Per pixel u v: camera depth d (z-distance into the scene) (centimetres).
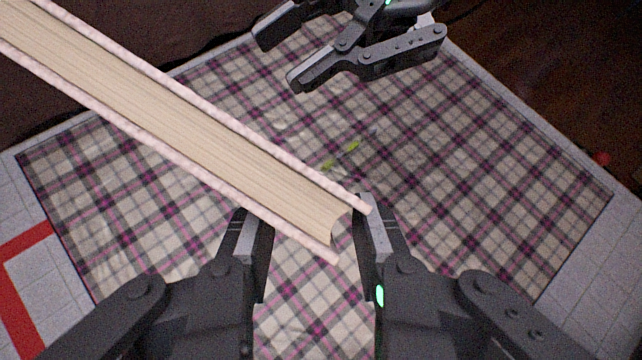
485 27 210.6
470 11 29.3
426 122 71.8
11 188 55.5
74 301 49.5
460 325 6.9
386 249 8.2
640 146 182.4
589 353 5.5
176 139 8.0
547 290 58.9
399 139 69.0
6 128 56.6
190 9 63.5
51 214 54.4
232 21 73.7
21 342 46.6
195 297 6.6
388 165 66.0
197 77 69.8
